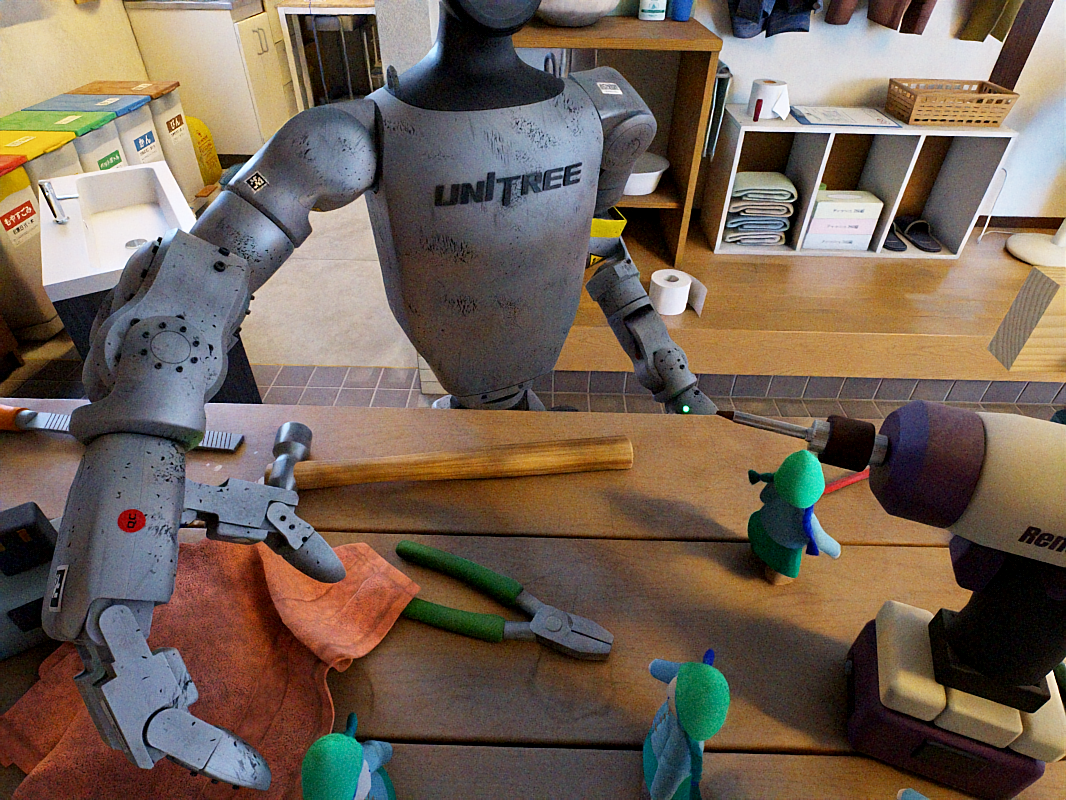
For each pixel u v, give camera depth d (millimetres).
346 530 487
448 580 450
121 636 232
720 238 2174
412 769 351
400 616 426
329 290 2507
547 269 580
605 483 527
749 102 2025
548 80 528
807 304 1934
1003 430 246
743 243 2229
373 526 488
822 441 275
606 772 351
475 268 541
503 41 495
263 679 382
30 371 2054
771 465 546
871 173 2234
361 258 2735
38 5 2580
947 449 245
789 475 395
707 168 2321
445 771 350
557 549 472
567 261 591
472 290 556
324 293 2487
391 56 1382
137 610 240
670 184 2137
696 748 286
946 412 256
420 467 511
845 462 271
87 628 228
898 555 472
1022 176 2310
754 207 2153
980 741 320
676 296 1831
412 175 485
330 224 3020
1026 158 2269
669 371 738
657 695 386
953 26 2014
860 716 348
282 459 508
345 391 1991
